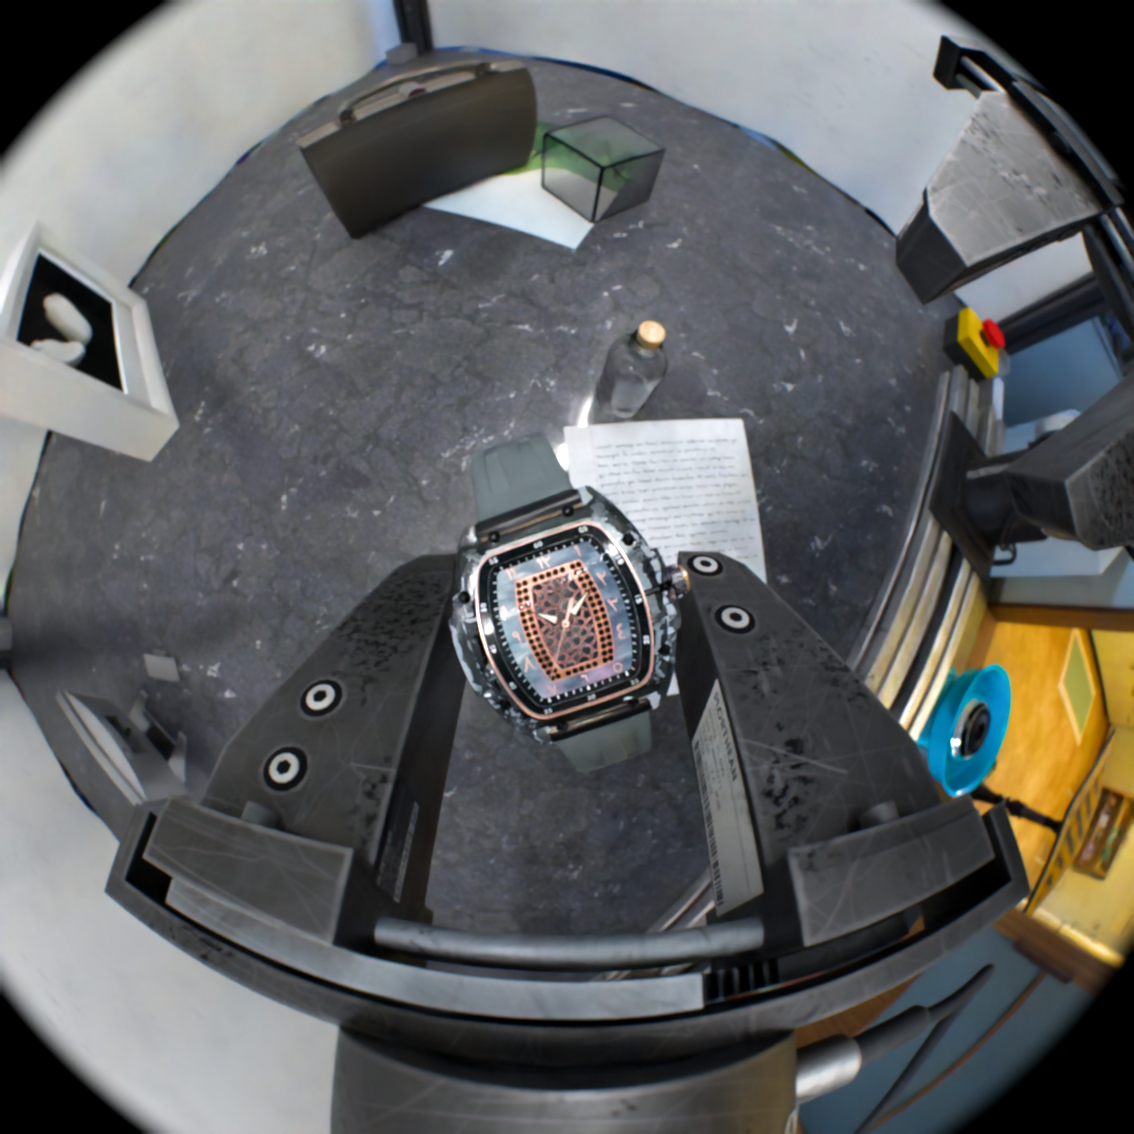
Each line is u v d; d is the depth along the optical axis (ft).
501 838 1.041
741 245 1.090
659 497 1.064
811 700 0.209
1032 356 2.215
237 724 1.010
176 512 1.006
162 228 0.944
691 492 1.068
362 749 0.196
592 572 0.295
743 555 1.073
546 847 1.046
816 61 0.529
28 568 0.948
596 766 0.356
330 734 0.203
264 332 1.022
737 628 0.258
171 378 1.003
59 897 0.437
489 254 1.054
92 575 0.981
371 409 1.037
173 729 0.996
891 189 0.939
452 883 1.033
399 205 0.966
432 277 1.046
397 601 0.291
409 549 1.039
